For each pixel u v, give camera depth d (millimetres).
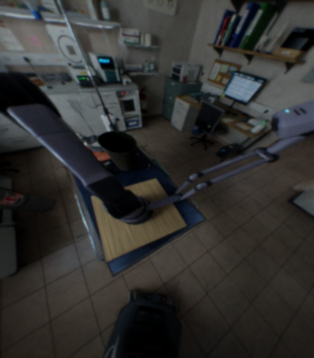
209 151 2161
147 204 477
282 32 1121
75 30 1225
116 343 667
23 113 174
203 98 1788
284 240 1294
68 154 212
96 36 1322
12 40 1117
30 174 1511
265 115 1569
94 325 816
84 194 680
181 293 956
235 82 1500
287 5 1027
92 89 1373
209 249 1171
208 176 1776
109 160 864
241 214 1439
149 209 465
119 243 534
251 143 1843
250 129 1417
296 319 925
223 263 1110
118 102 1658
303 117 203
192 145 2179
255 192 1671
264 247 1230
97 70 1427
